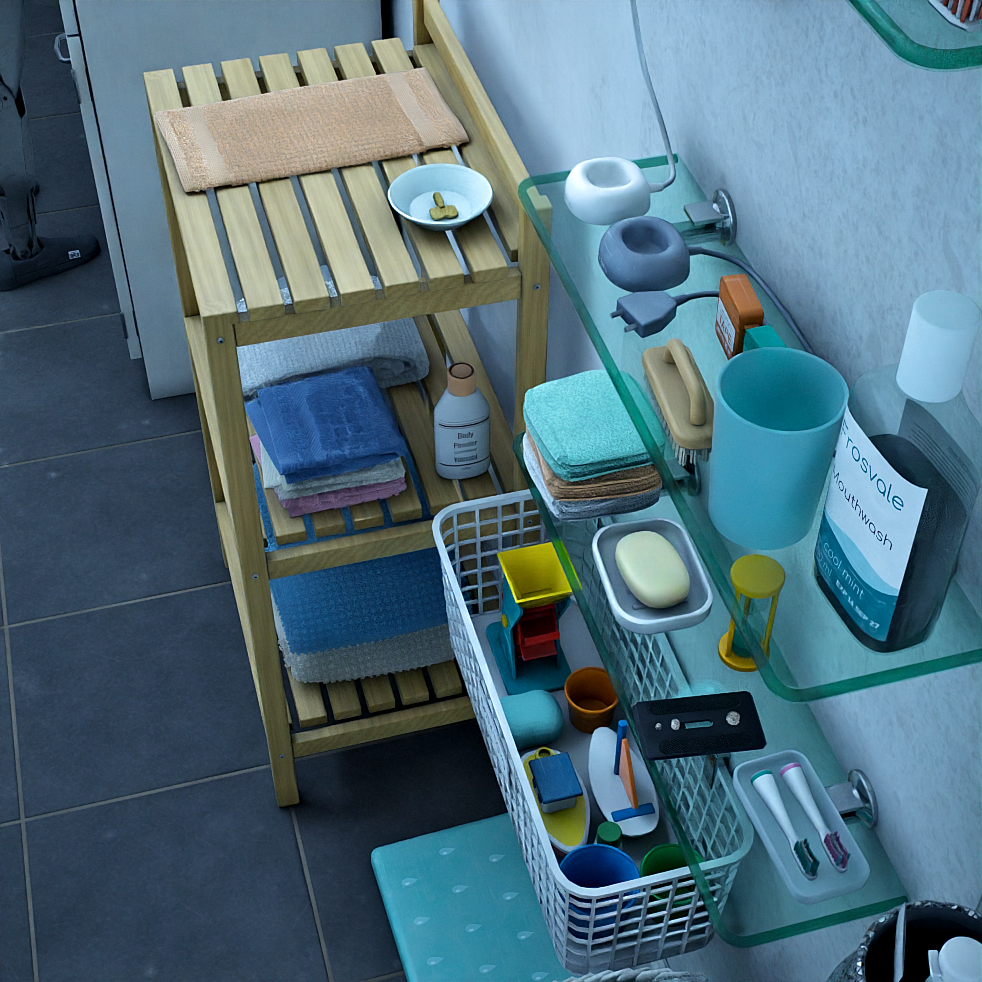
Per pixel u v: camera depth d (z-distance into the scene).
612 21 1.333
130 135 2.257
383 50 1.818
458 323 1.994
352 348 1.874
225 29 2.185
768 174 1.079
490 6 1.713
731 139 1.131
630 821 1.521
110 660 2.214
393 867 1.947
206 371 1.928
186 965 1.889
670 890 1.356
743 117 1.102
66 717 2.145
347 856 1.994
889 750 1.065
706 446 0.967
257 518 1.676
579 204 1.150
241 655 2.221
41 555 2.354
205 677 2.194
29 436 2.535
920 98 0.862
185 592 2.303
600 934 1.446
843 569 0.866
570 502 1.293
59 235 2.913
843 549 0.860
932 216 0.874
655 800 1.539
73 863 1.986
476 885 1.929
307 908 1.943
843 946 1.218
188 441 2.527
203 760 2.096
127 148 2.270
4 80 2.553
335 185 1.628
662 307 1.068
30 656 2.219
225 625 2.260
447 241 1.561
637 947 1.417
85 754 2.103
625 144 1.361
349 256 1.543
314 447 1.737
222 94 1.808
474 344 2.131
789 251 1.070
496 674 1.685
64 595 2.299
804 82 0.998
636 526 1.286
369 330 1.894
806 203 1.029
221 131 1.679
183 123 1.688
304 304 1.500
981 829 0.956
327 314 1.519
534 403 1.305
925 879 1.048
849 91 0.941
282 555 1.737
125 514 2.413
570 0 1.435
